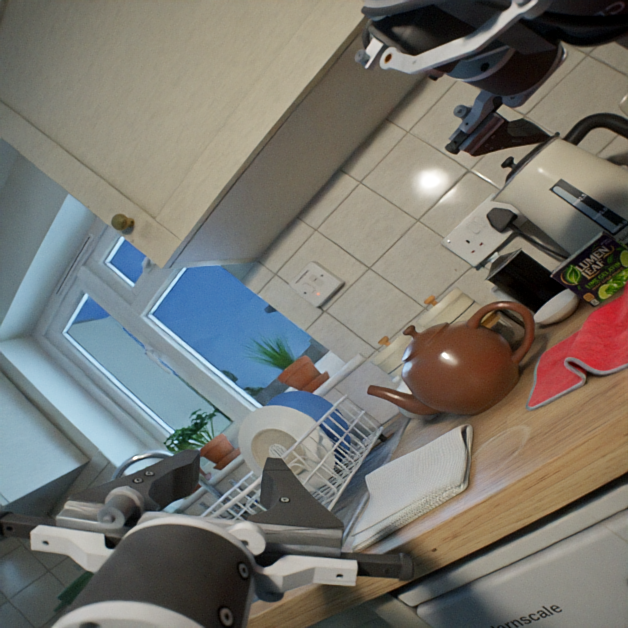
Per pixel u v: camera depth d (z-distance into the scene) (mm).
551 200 562
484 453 402
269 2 569
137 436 1543
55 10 706
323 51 552
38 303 1530
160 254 727
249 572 152
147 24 646
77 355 1593
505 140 343
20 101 784
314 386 1051
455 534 336
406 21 207
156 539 145
